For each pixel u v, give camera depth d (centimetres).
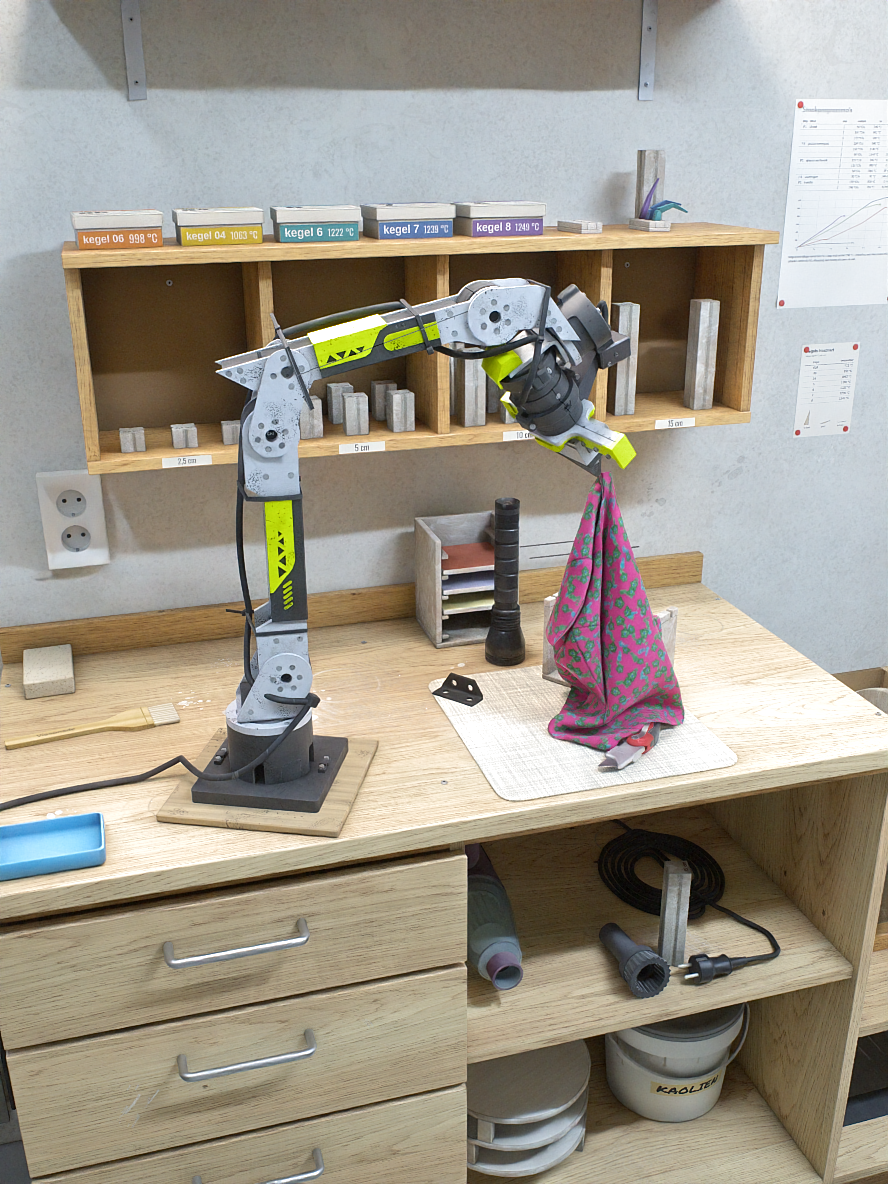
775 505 188.3
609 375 159.5
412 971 130.8
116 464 139.6
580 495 177.7
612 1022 144.9
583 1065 168.9
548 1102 162.4
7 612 159.4
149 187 145.2
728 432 181.0
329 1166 136.3
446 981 131.1
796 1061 171.0
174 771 132.5
